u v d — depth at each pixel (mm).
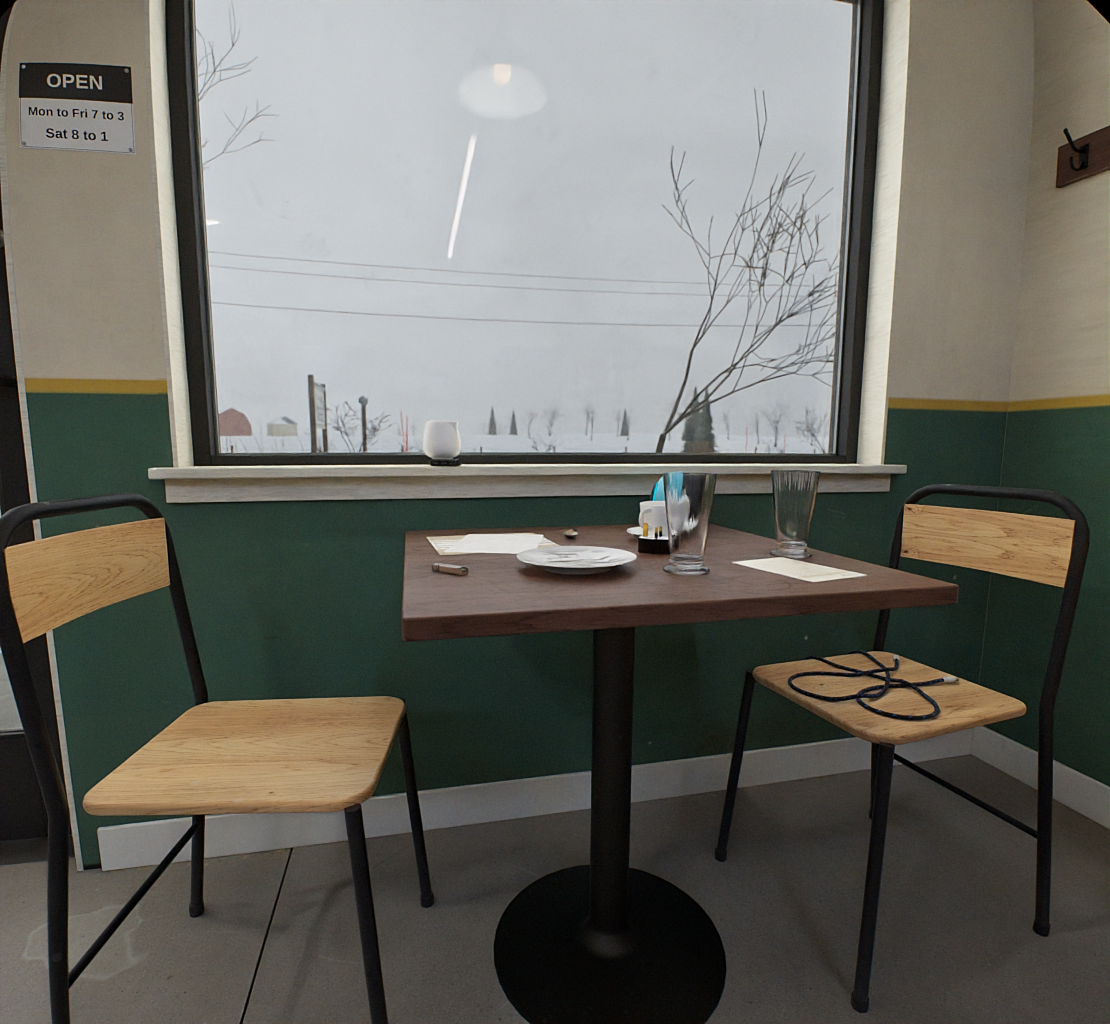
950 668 1744
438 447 1325
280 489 1258
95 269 1139
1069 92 1455
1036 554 1092
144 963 1049
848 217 1619
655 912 1158
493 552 975
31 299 1122
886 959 1065
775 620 1586
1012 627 1670
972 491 1201
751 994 998
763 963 1059
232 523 1257
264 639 1303
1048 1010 949
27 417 1146
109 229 1135
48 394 1150
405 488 1315
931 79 1476
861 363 1641
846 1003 979
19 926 1120
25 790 1350
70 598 830
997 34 1501
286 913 1172
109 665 1240
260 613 1294
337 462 1372
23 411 1143
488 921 1156
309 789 800
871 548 1624
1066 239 1492
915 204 1513
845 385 1664
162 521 1032
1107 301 1408
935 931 1127
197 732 959
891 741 950
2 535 705
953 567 1696
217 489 1230
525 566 866
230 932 1123
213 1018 948
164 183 1175
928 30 1456
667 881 1254
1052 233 1525
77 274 1134
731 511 1514
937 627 1712
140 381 1183
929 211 1524
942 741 1760
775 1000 986
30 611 745
